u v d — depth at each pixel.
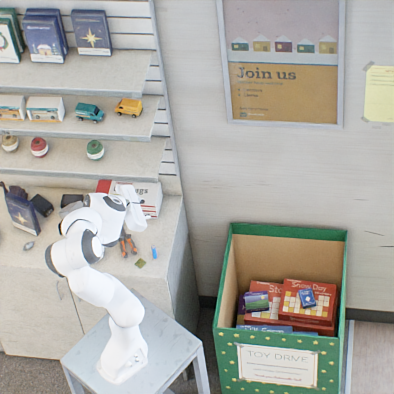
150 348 3.803
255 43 3.628
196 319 4.868
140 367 3.742
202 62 3.745
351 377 4.607
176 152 4.145
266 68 3.709
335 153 3.981
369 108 3.764
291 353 4.072
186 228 4.468
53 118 3.845
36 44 3.680
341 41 3.534
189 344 3.795
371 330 4.764
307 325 4.437
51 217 4.323
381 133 3.852
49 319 4.478
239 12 3.534
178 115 3.981
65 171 3.997
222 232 4.493
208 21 3.591
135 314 3.469
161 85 3.847
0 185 4.312
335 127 3.856
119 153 4.027
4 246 4.243
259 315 4.502
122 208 3.649
